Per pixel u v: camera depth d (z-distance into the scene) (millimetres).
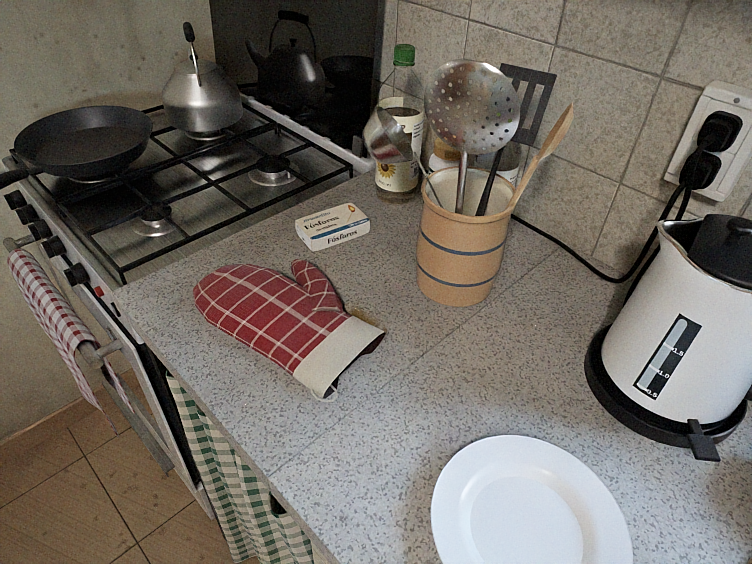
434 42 880
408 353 684
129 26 1154
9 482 1448
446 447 585
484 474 548
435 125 571
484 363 675
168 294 755
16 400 1423
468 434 598
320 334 673
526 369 669
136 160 1099
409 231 881
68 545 1330
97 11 1097
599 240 824
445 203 758
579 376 663
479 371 665
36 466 1485
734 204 660
